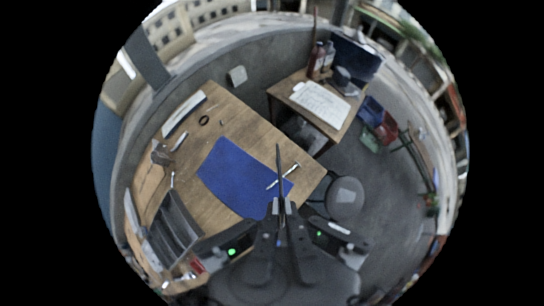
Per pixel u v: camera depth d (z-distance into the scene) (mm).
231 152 255
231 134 273
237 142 266
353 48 498
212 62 327
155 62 134
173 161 244
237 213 211
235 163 247
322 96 519
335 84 569
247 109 299
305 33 517
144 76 126
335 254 56
